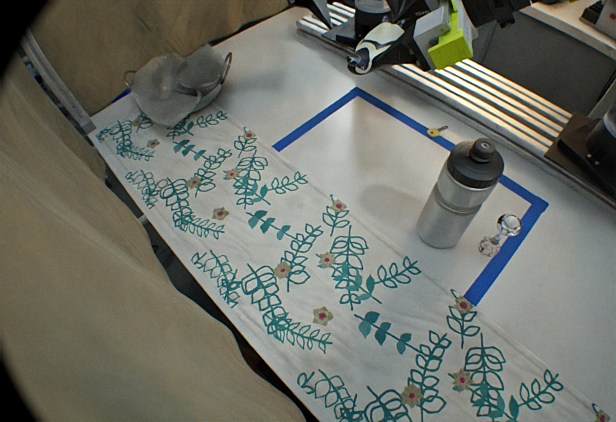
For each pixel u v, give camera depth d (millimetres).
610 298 460
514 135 593
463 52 254
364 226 539
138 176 610
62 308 120
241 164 617
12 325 81
